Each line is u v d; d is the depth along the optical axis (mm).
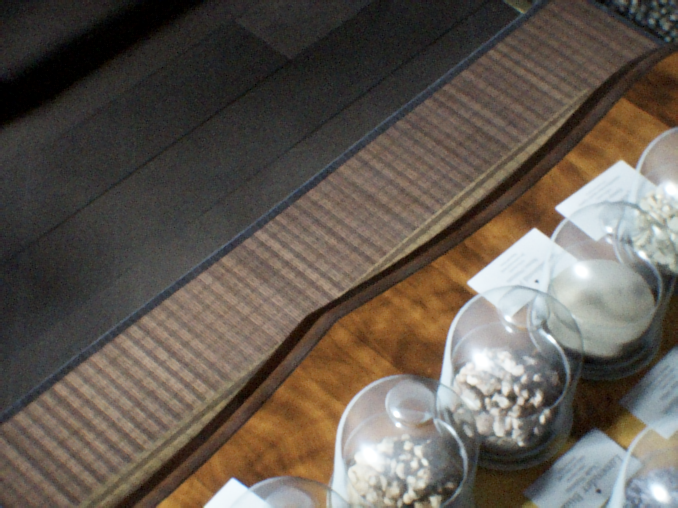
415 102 2325
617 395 1088
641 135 1245
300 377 1089
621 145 1237
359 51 2396
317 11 2448
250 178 2228
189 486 1032
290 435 1059
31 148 2248
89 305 2077
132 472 1914
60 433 1946
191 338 2043
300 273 2116
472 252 1164
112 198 2195
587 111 1285
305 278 2111
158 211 2183
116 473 1913
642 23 2464
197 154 2252
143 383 1996
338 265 2127
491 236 1174
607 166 1223
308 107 2318
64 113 2293
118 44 2387
